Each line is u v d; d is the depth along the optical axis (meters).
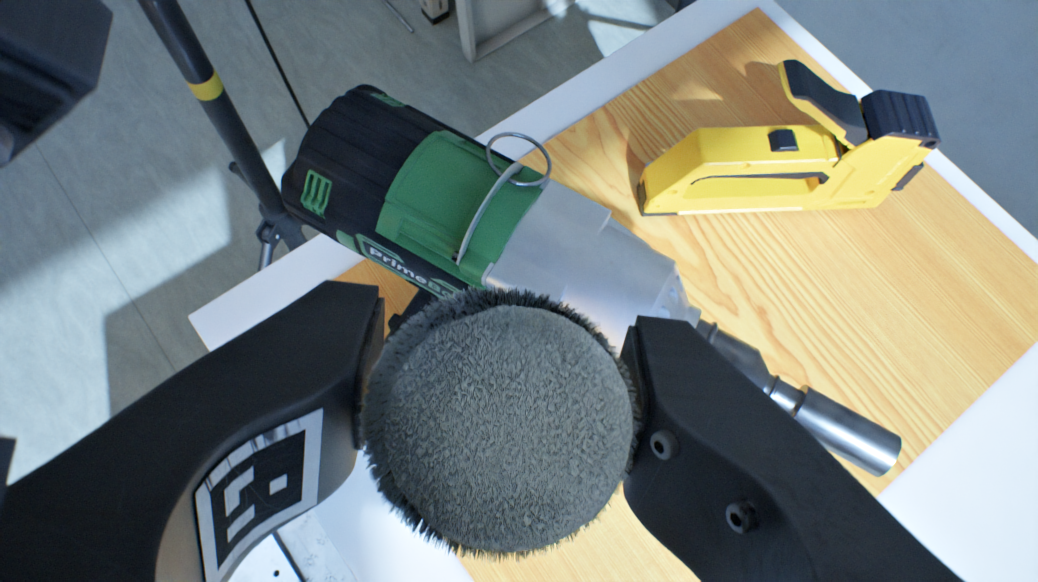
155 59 1.461
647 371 0.102
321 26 1.515
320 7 1.533
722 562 0.094
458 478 0.095
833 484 0.087
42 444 1.167
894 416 0.536
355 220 0.317
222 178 1.367
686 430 0.091
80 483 0.072
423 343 0.096
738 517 0.086
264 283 0.553
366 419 0.098
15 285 1.266
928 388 0.546
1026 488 0.525
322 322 0.100
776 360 0.548
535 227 0.304
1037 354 0.565
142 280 1.282
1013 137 1.111
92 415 1.189
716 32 0.670
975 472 0.527
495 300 0.097
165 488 0.073
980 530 0.512
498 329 0.096
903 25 1.155
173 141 1.391
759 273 0.575
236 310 0.544
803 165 0.523
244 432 0.082
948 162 0.629
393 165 0.307
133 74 1.444
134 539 0.068
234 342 0.094
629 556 0.489
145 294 1.272
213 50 1.477
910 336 0.561
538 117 0.624
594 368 0.097
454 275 0.310
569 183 0.597
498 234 0.300
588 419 0.097
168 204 1.340
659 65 0.652
